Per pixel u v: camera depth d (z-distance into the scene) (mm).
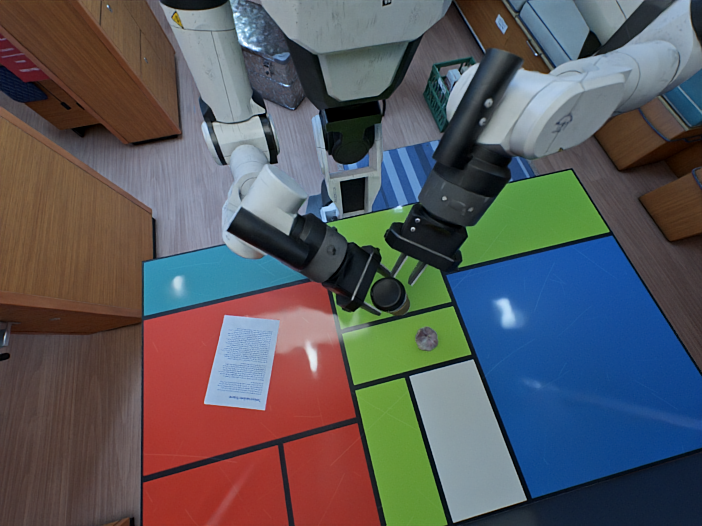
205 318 618
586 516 450
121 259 1200
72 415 1244
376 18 314
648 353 591
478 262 660
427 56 2005
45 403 1260
